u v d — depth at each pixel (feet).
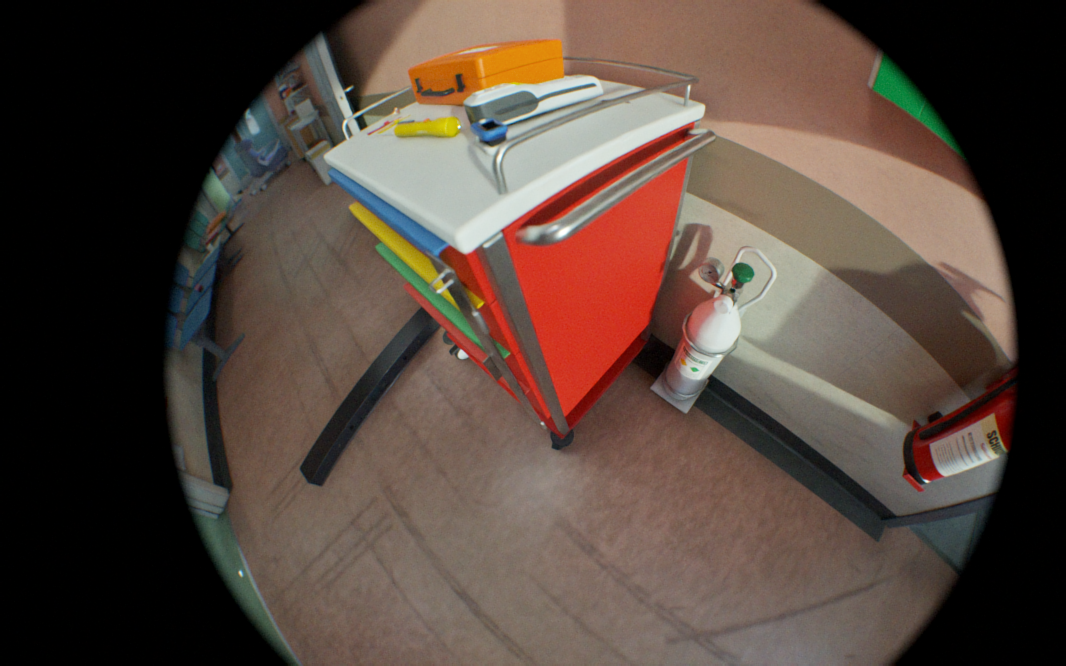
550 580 2.936
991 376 0.976
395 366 3.990
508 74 1.280
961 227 0.792
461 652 2.467
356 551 2.958
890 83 0.418
